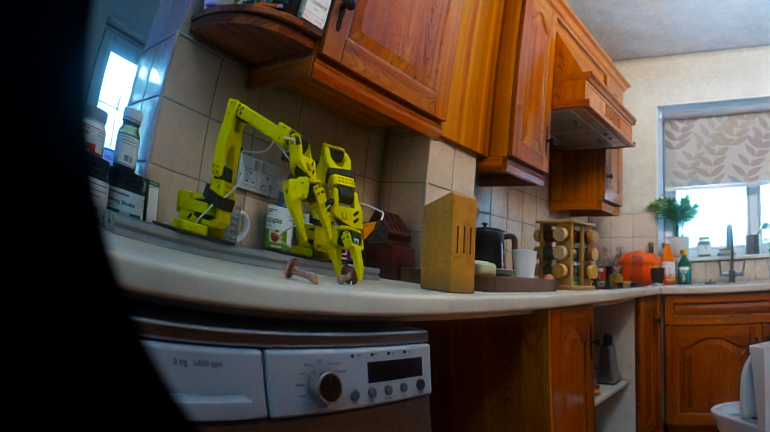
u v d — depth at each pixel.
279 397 0.421
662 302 2.497
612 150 2.907
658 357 2.333
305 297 0.528
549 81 2.142
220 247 0.611
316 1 0.927
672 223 3.271
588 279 1.841
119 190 0.497
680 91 3.470
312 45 0.937
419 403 0.699
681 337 2.364
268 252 0.731
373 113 1.315
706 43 3.403
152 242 0.459
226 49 0.905
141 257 0.294
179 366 0.291
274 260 0.746
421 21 1.308
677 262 3.024
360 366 0.587
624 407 1.989
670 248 2.988
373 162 1.462
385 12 1.156
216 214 0.609
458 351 1.311
